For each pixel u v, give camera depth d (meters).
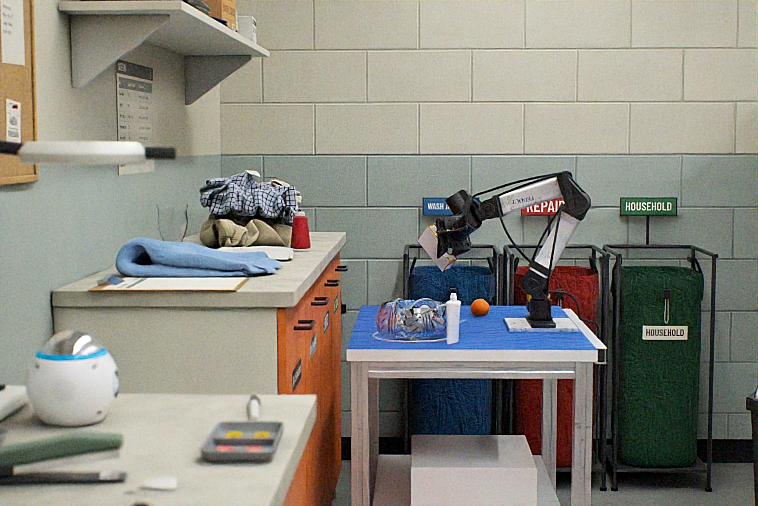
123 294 2.590
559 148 4.716
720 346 4.762
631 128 4.698
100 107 3.001
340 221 4.776
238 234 3.522
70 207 2.748
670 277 4.333
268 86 4.738
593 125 4.702
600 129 4.703
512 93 4.703
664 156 4.702
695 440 4.417
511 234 4.754
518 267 4.689
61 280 2.680
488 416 4.456
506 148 4.724
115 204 3.149
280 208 3.601
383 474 3.786
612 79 4.683
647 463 4.410
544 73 4.691
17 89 2.360
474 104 4.713
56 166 2.643
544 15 4.671
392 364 3.160
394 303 3.412
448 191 4.748
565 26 4.672
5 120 2.293
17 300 2.390
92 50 2.736
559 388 4.395
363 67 4.717
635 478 4.582
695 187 4.709
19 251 2.401
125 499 1.244
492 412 4.756
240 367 2.605
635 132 4.698
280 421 1.522
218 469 1.359
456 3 4.680
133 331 2.607
